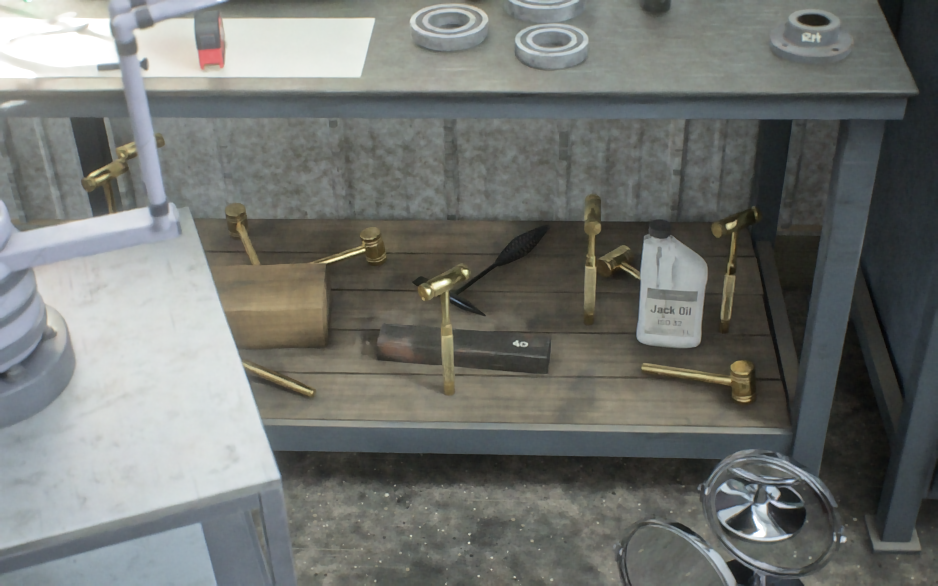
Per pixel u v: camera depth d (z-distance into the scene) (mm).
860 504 2300
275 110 1796
